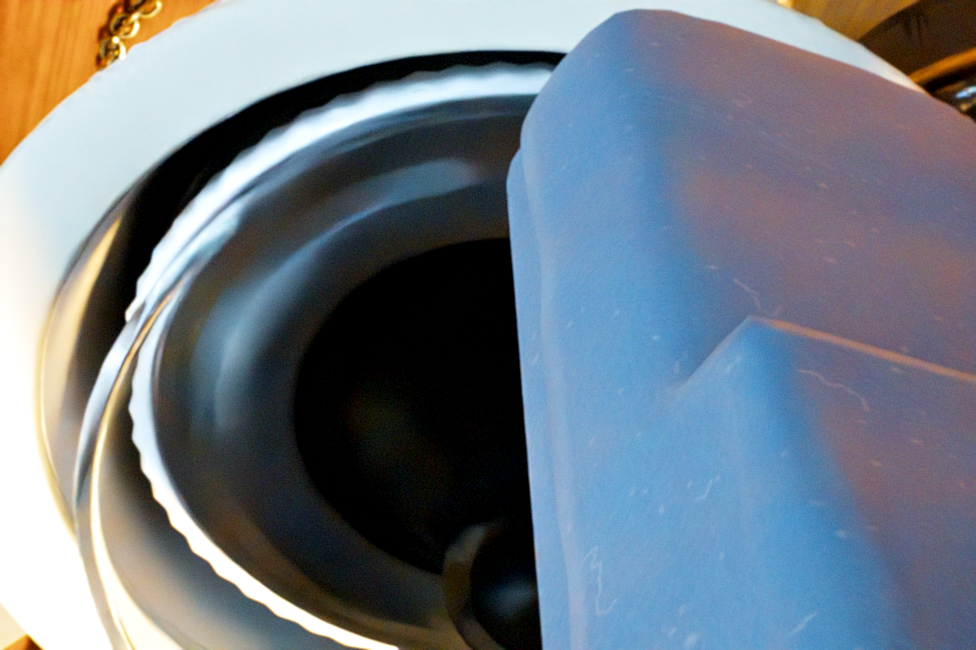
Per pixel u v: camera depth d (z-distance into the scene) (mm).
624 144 75
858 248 71
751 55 87
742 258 66
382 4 123
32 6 394
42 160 127
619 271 66
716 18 125
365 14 124
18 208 128
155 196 180
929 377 53
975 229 79
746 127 79
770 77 86
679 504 51
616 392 60
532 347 73
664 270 64
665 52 83
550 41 125
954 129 89
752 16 125
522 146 86
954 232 78
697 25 89
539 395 69
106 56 395
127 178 127
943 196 80
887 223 76
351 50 125
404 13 124
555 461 63
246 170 132
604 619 52
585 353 64
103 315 161
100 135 126
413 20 124
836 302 65
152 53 124
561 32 125
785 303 64
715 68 84
